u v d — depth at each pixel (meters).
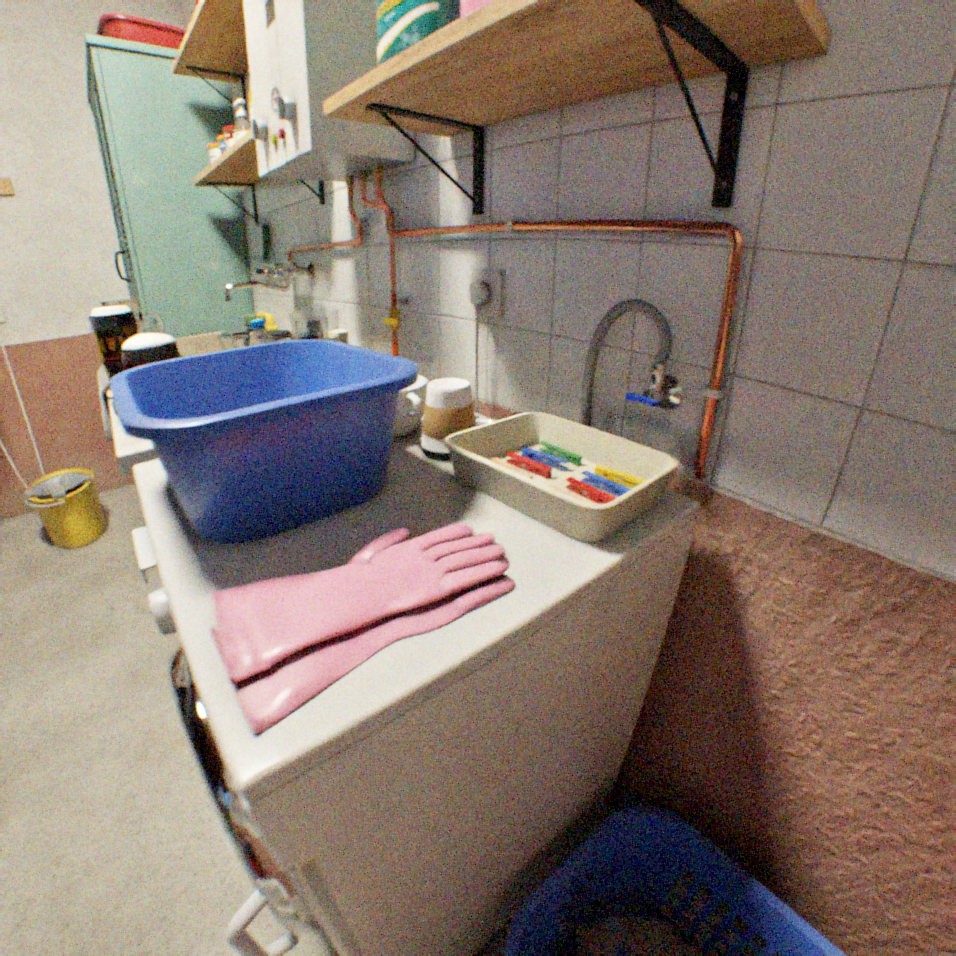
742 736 0.667
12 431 1.916
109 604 1.510
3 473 1.939
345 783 0.298
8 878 0.748
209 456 0.395
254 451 0.419
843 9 0.343
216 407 0.651
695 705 0.725
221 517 0.437
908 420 0.412
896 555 0.451
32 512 2.057
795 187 0.426
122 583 1.620
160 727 1.100
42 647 1.300
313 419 0.448
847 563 0.494
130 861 0.808
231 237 1.732
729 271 0.490
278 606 0.363
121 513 2.088
